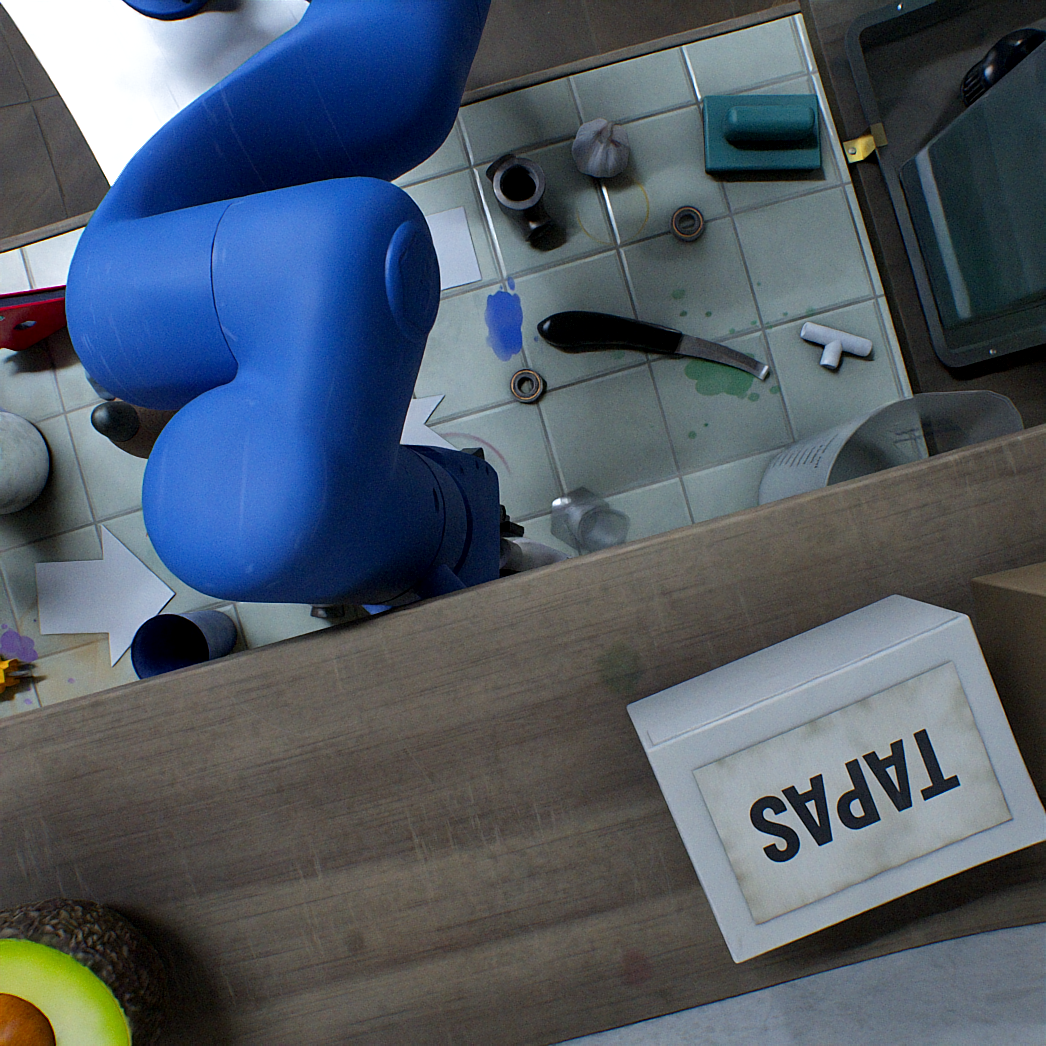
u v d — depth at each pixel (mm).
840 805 226
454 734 277
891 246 750
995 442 272
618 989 279
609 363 698
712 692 250
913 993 260
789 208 691
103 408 454
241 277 247
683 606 274
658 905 277
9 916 249
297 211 246
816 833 226
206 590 246
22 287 705
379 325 253
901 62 742
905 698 225
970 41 741
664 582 274
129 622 711
